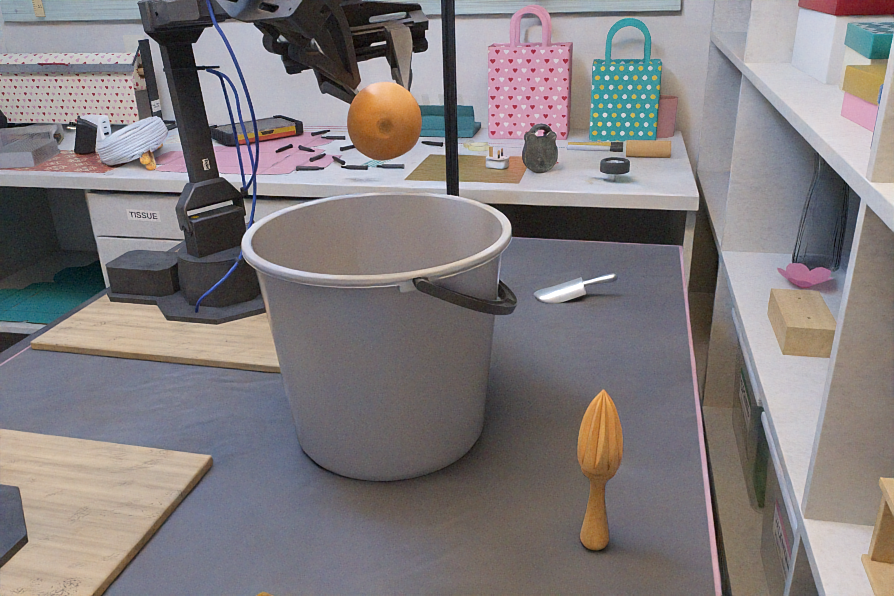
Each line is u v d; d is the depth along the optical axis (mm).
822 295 1278
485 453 843
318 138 2060
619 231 2157
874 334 687
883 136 620
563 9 1958
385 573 681
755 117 1372
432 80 2122
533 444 856
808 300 1153
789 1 1288
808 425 929
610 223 2153
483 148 1869
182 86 1106
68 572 676
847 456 740
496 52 1911
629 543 707
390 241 938
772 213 1433
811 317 1100
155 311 1188
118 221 1806
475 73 2089
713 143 1999
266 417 923
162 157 1904
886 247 654
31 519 743
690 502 758
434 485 794
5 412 951
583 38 1994
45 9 2263
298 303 715
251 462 840
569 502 763
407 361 730
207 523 750
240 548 716
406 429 768
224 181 1172
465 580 671
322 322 713
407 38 745
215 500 782
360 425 764
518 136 1983
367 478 804
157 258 1250
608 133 1926
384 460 784
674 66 1974
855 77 849
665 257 1373
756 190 1422
